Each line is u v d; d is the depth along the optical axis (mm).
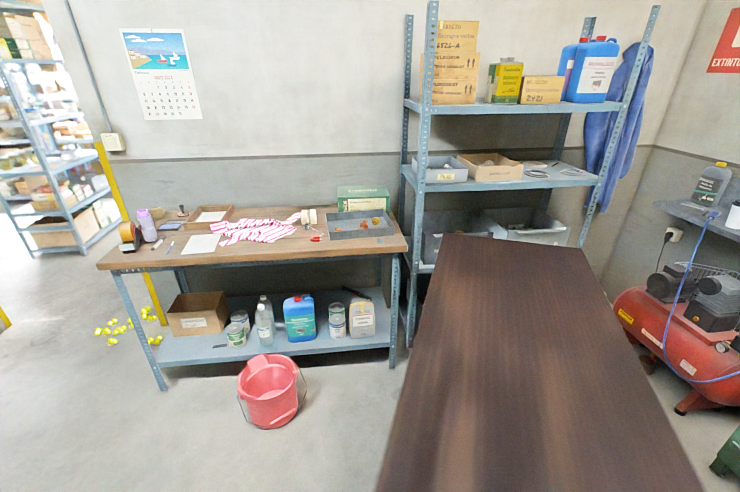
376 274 2528
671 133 2195
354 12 1773
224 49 1779
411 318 2197
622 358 1006
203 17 1707
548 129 2188
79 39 1676
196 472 1614
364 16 1786
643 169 2405
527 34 1919
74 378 2102
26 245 3340
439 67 1587
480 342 1065
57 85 4926
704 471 1613
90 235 3612
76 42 1692
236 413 1888
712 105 1954
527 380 936
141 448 1716
